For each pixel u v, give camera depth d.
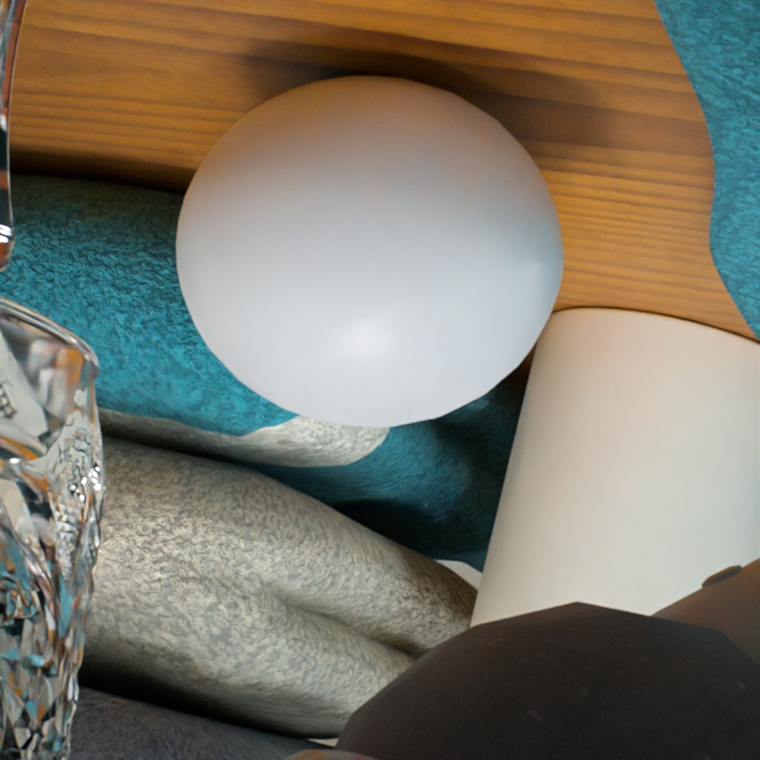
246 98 0.365
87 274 0.417
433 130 0.305
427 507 0.502
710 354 0.441
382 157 0.301
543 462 0.449
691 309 0.433
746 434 0.442
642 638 0.074
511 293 0.301
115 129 0.409
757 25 0.257
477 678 0.073
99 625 0.424
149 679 0.458
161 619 0.414
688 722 0.070
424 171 0.299
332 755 0.073
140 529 0.413
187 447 0.455
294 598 0.435
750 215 0.336
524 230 0.301
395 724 0.074
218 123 0.386
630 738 0.069
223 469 0.431
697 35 0.265
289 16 0.317
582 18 0.286
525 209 0.303
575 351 0.452
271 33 0.327
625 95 0.313
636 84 0.307
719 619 0.080
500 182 0.303
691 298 0.424
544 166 0.360
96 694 0.421
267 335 0.310
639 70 0.301
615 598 0.429
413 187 0.298
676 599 0.431
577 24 0.289
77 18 0.345
